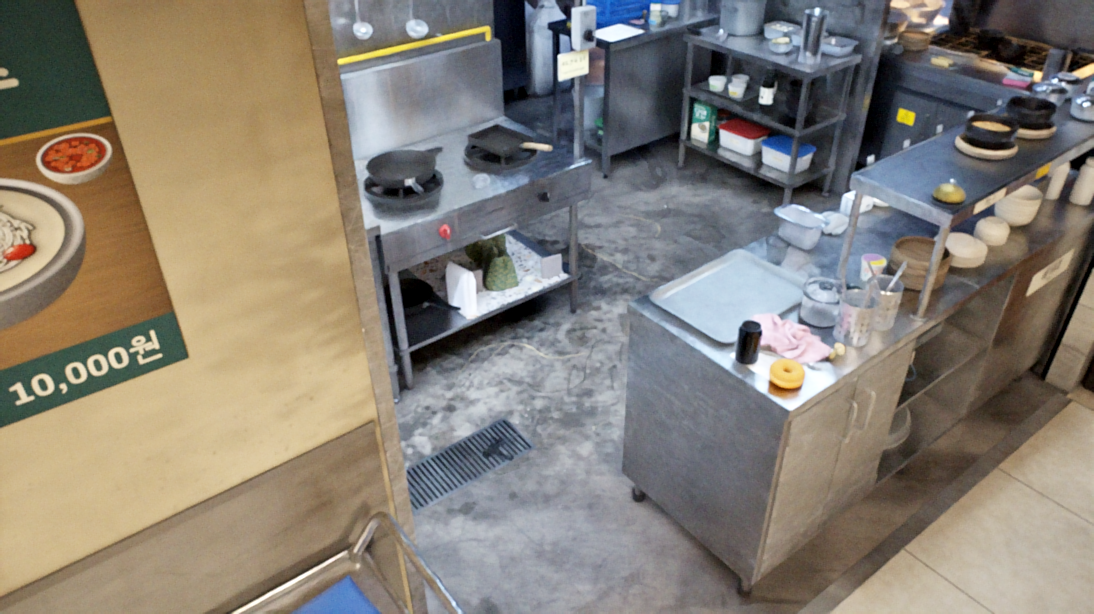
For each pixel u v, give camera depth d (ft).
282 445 5.077
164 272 4.110
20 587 4.409
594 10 9.963
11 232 3.591
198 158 3.957
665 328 7.643
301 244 4.519
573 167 11.016
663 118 16.750
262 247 4.382
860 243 8.844
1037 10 14.849
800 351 7.177
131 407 4.333
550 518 9.298
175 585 5.044
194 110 3.844
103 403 4.226
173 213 4.003
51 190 3.614
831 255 8.651
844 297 7.271
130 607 4.908
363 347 5.122
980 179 7.537
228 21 3.759
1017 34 15.224
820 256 8.639
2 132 3.400
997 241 8.720
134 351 4.191
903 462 9.280
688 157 17.368
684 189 16.119
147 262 4.024
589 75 21.863
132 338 4.153
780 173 15.142
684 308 7.879
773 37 14.948
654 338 7.864
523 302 12.947
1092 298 10.187
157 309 4.166
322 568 5.452
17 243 3.626
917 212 7.254
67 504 4.358
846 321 7.234
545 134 18.576
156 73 3.670
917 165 7.814
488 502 9.517
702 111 16.147
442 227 10.063
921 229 9.068
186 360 4.407
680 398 7.870
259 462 5.026
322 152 4.347
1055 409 10.608
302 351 4.849
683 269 13.657
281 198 4.321
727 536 8.060
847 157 15.275
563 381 11.307
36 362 3.912
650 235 14.632
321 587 5.378
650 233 14.692
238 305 4.450
